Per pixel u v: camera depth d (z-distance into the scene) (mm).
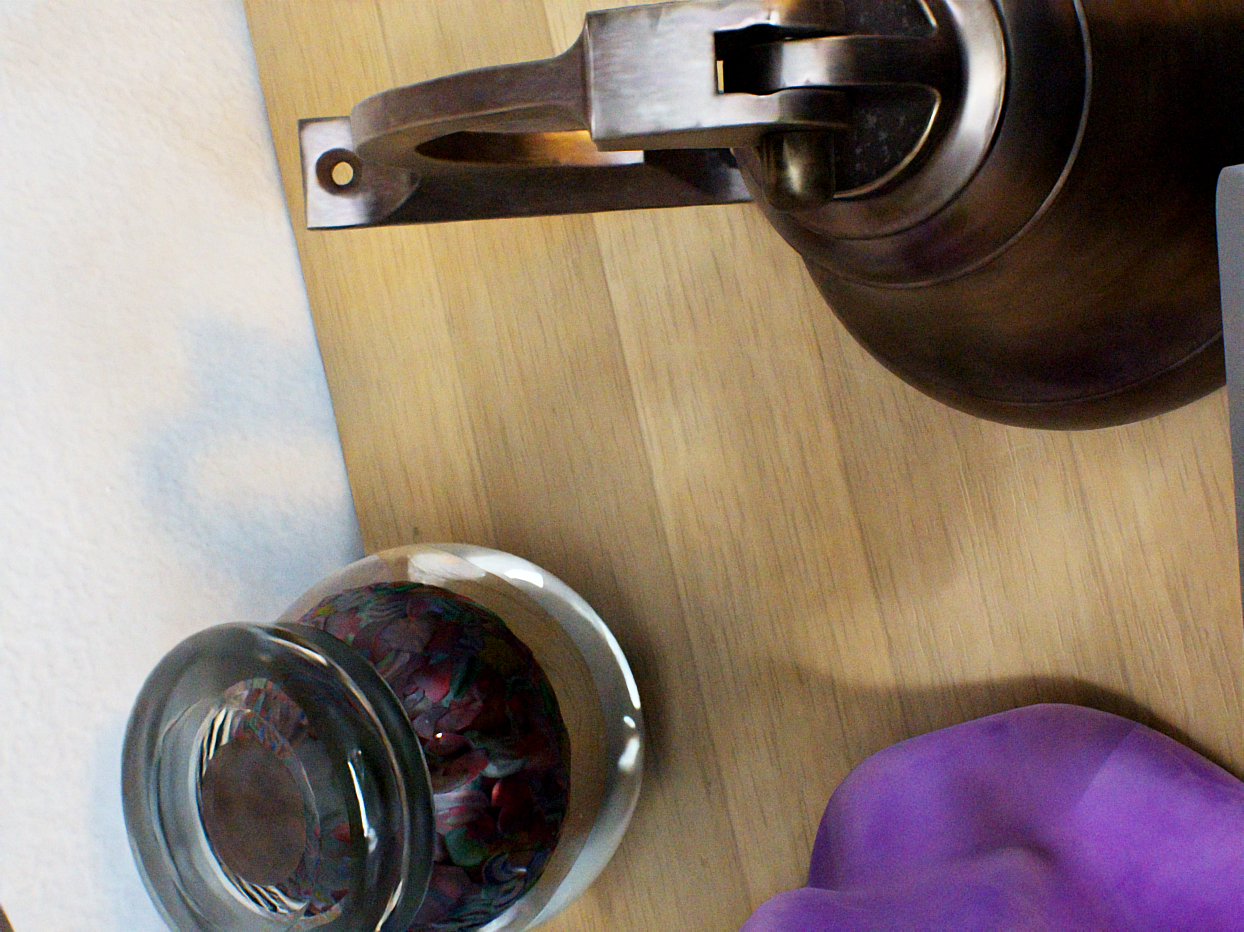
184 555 340
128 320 341
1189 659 272
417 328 359
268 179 380
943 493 294
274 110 377
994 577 290
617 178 273
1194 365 253
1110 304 243
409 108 209
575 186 274
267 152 382
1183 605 272
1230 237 96
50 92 337
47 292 326
